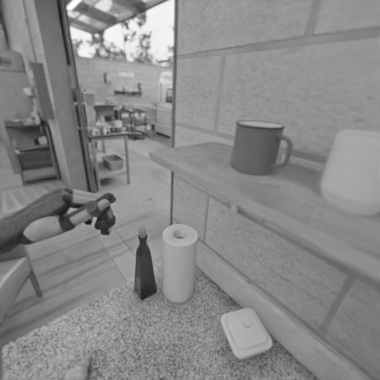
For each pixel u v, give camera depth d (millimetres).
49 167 3564
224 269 674
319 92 378
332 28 343
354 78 337
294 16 381
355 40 327
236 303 662
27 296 1612
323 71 366
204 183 349
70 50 2298
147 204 2963
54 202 442
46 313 1500
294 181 348
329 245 217
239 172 376
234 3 464
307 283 483
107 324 587
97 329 574
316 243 227
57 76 2376
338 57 346
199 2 536
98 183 3219
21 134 3568
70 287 1700
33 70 2440
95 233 2333
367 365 421
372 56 315
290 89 415
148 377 483
